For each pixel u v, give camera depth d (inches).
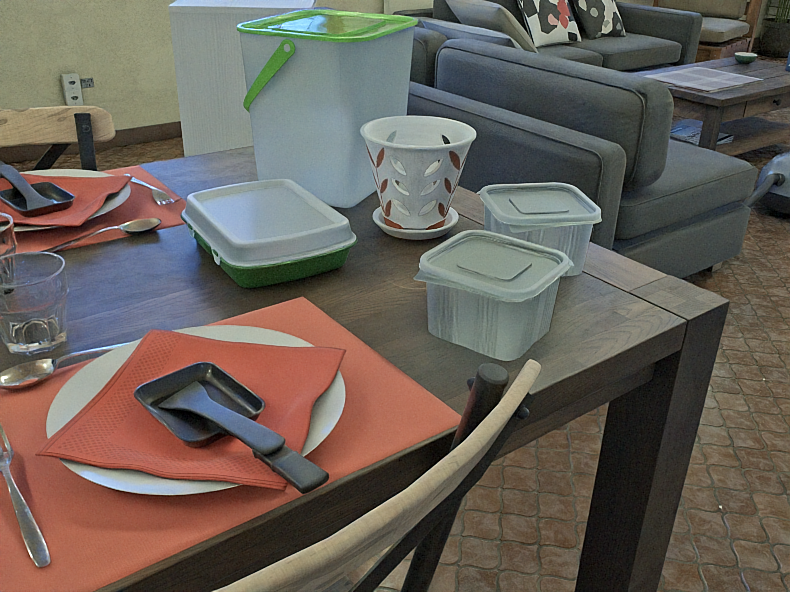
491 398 24.76
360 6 181.05
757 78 152.15
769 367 88.88
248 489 24.56
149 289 36.71
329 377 28.54
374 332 33.60
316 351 30.05
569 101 91.38
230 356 30.39
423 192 41.12
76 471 23.73
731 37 214.55
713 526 65.85
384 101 46.01
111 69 152.37
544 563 61.74
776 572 61.54
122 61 153.06
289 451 23.99
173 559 21.93
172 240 41.91
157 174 51.57
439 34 113.70
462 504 67.53
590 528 44.53
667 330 34.46
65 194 45.31
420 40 112.70
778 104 150.19
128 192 45.71
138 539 22.56
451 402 29.08
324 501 24.74
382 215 44.61
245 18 67.84
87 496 24.10
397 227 42.77
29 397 28.70
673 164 101.38
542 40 179.78
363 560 19.90
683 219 97.66
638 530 41.46
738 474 71.96
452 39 109.40
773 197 128.65
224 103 71.17
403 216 42.05
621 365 33.11
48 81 146.23
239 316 34.56
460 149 40.20
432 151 39.25
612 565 43.85
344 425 27.64
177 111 163.83
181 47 68.70
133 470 24.07
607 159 83.20
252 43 42.95
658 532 42.88
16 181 45.76
